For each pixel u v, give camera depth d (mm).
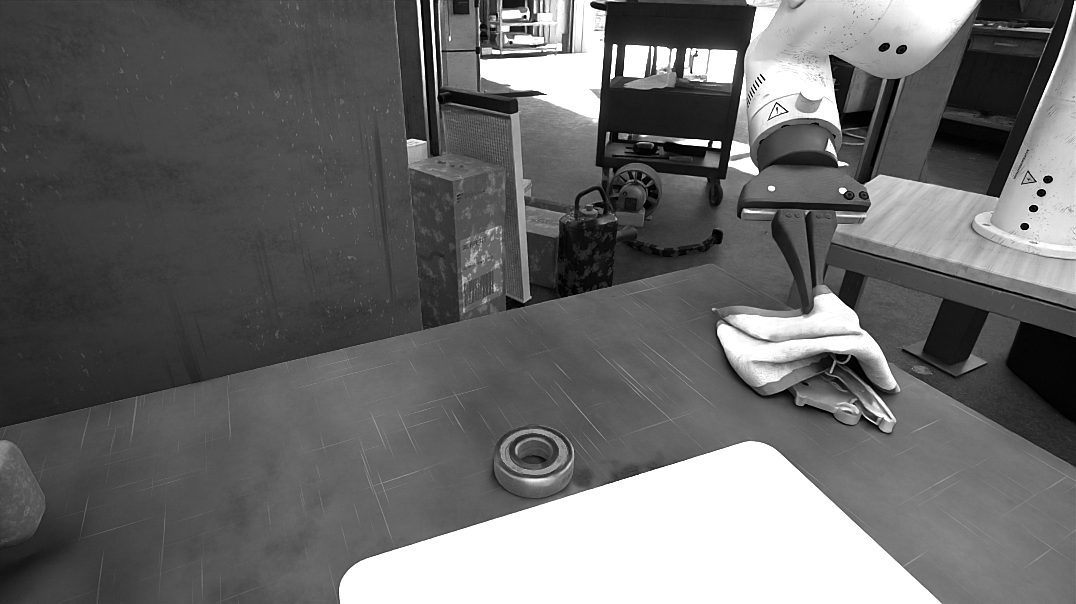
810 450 366
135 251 394
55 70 335
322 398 400
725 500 325
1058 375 1710
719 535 304
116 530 302
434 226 1822
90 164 362
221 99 379
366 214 457
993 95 4676
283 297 455
